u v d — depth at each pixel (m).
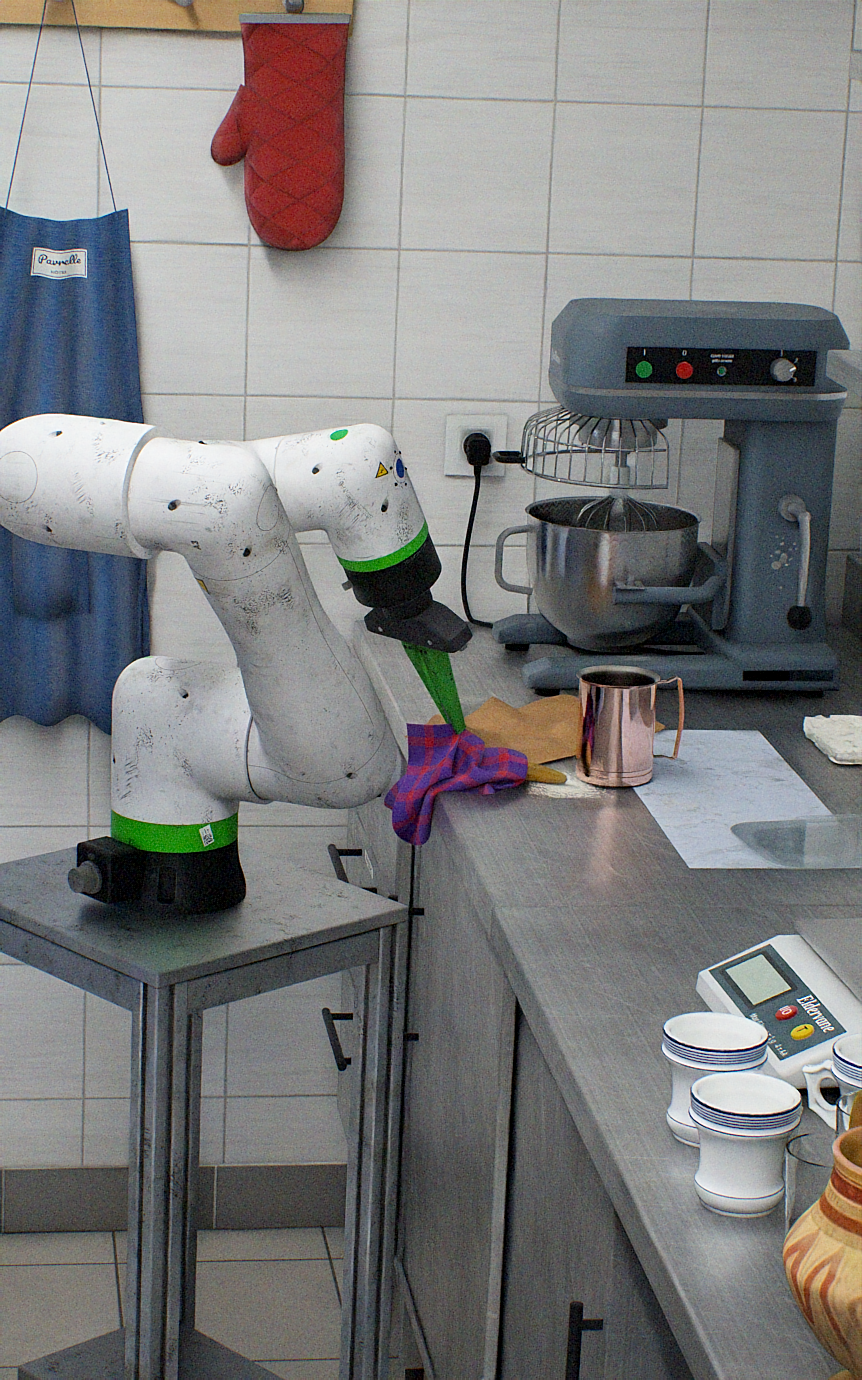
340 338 4.102
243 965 3.114
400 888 3.745
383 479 3.212
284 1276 4.257
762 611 3.892
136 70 3.978
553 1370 2.946
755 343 3.786
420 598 3.319
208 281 4.059
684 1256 2.272
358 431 3.217
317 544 4.169
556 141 4.076
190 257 4.048
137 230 4.029
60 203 4.007
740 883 3.136
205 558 2.827
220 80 3.996
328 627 2.991
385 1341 3.380
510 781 3.427
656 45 4.062
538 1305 3.027
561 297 4.129
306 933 3.163
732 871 3.174
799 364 3.798
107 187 4.010
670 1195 2.377
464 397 4.146
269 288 4.072
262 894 3.277
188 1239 3.606
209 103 4.001
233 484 2.782
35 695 4.081
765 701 3.851
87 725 4.188
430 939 3.633
